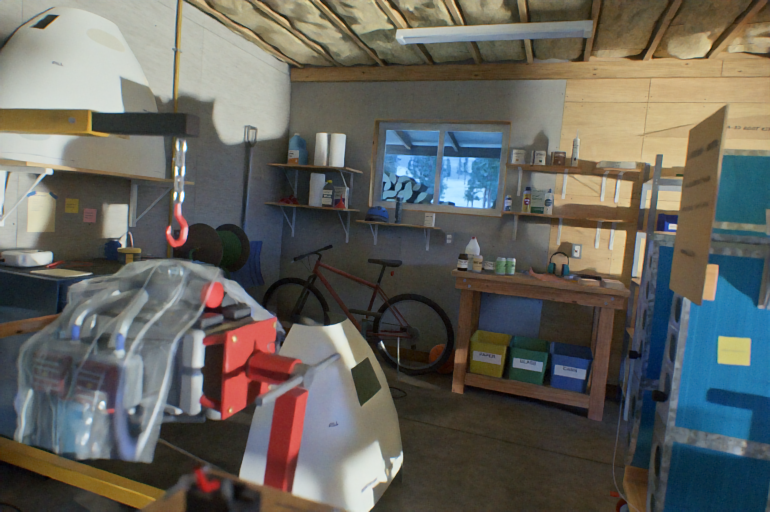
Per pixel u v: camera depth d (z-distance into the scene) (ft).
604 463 8.836
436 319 13.791
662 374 5.206
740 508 4.614
